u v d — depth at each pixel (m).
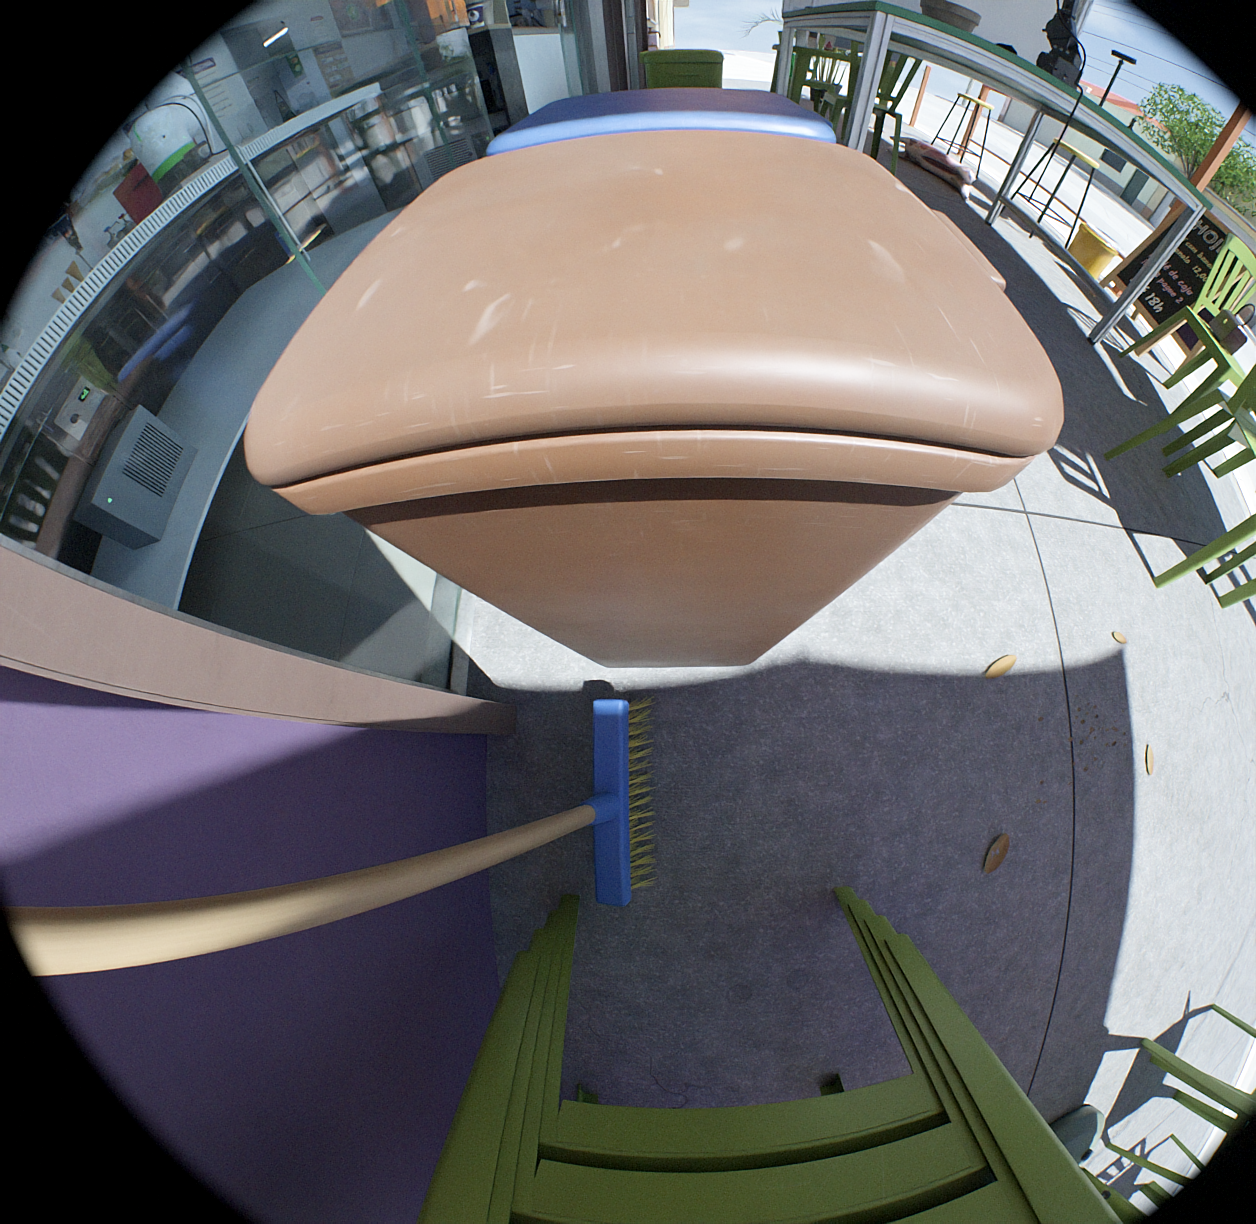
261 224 0.897
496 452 0.108
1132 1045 0.341
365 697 0.297
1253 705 0.605
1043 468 0.811
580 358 0.090
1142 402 0.965
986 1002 0.475
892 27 0.263
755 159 0.142
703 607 0.310
